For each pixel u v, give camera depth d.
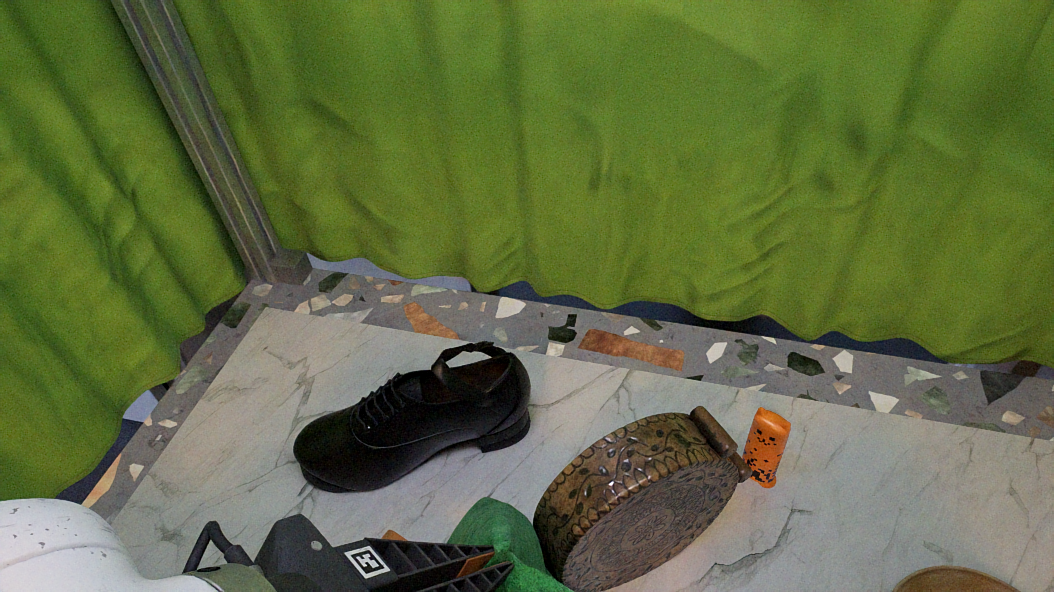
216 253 0.918
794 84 0.632
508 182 0.825
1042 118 0.597
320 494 0.744
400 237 0.910
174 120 0.801
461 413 0.705
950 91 0.598
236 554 0.320
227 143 0.842
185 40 0.754
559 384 0.820
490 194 0.826
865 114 0.627
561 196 0.803
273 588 0.264
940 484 0.698
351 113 0.790
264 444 0.794
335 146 0.851
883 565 0.647
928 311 0.787
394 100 0.769
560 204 0.812
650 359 0.836
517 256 0.913
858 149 0.651
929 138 0.634
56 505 0.249
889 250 0.730
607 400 0.799
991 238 0.685
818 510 0.689
